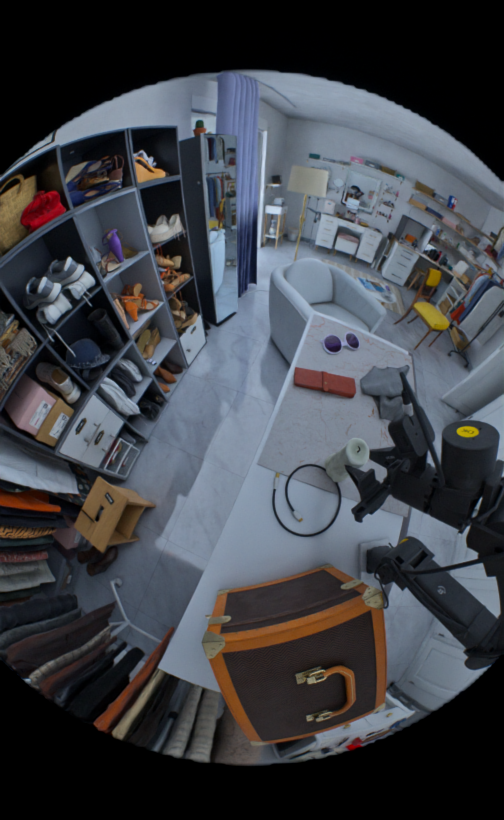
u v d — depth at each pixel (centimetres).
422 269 262.4
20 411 50.5
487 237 95.7
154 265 86.8
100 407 90.1
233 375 171.8
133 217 60.8
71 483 86.5
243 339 190.5
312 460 43.5
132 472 134.3
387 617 88.8
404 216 186.5
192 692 32.6
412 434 17.4
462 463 11.8
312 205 255.6
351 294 144.1
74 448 79.2
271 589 28.9
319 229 269.8
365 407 49.7
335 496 40.4
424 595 15.7
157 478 133.7
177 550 113.9
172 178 57.7
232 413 156.8
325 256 299.2
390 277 273.3
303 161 180.1
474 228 115.3
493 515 9.1
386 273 271.1
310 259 132.2
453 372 192.5
